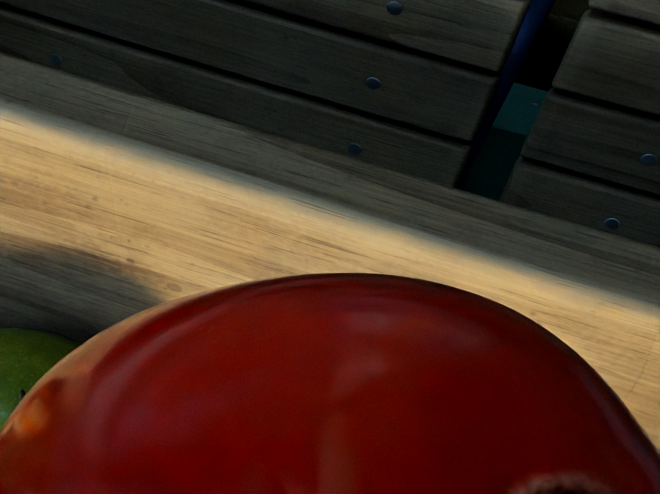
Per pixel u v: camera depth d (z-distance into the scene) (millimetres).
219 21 589
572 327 257
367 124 606
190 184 264
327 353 80
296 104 612
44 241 297
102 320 314
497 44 546
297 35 579
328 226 259
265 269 276
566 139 572
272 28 581
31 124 268
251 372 79
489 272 253
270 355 80
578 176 592
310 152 274
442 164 608
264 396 77
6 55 288
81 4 611
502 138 865
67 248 296
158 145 266
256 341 82
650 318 248
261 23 581
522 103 912
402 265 260
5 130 271
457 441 74
